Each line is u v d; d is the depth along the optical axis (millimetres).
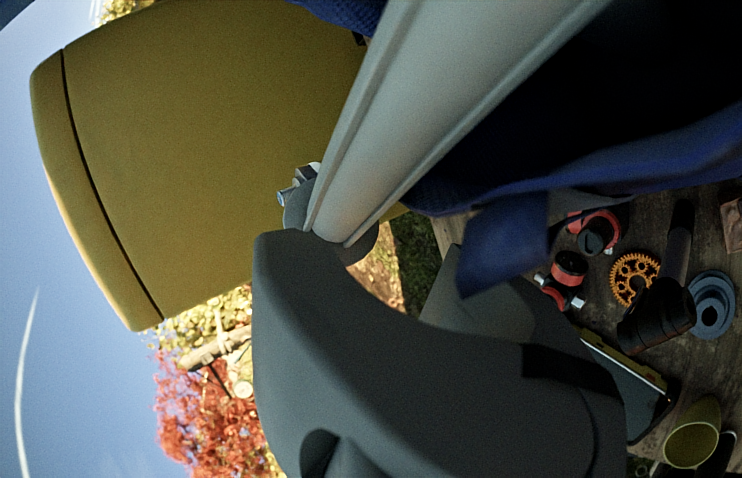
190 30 515
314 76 730
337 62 745
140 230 640
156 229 664
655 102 179
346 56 750
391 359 59
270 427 92
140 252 658
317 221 149
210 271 791
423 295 1818
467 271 61
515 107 201
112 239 603
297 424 70
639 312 122
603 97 226
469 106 61
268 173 778
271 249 95
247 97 664
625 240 268
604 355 301
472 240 64
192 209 700
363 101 69
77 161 485
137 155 572
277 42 639
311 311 66
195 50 545
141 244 653
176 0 458
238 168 728
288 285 74
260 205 802
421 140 74
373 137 79
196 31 524
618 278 287
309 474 83
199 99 603
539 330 78
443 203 108
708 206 165
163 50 503
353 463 51
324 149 838
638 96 193
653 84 172
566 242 340
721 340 165
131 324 707
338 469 60
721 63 76
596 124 247
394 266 1971
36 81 320
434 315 146
